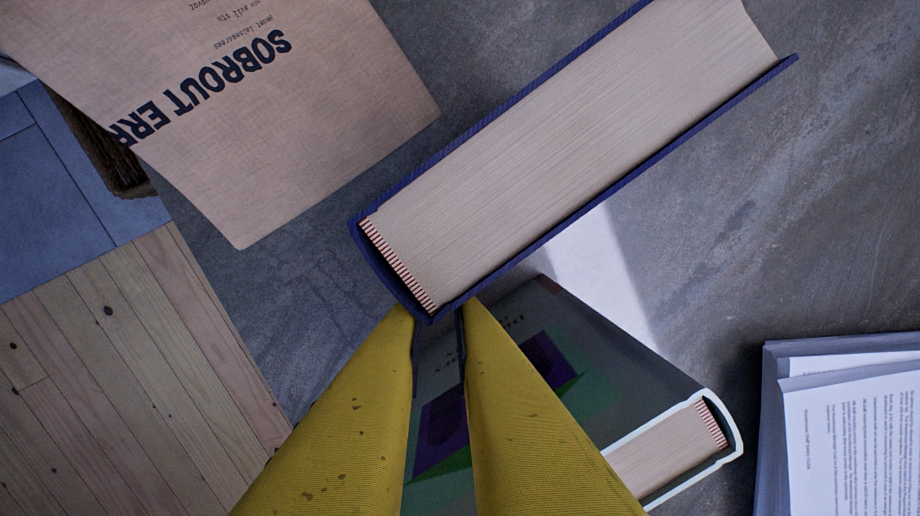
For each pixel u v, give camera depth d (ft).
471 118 1.043
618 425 0.427
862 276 1.173
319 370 1.128
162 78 0.824
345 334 1.115
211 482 4.132
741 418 1.224
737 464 1.249
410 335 0.365
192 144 0.919
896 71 1.084
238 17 0.859
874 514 1.062
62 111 2.720
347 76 0.990
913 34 1.071
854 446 1.024
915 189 1.140
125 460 4.044
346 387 0.275
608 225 1.107
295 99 0.968
